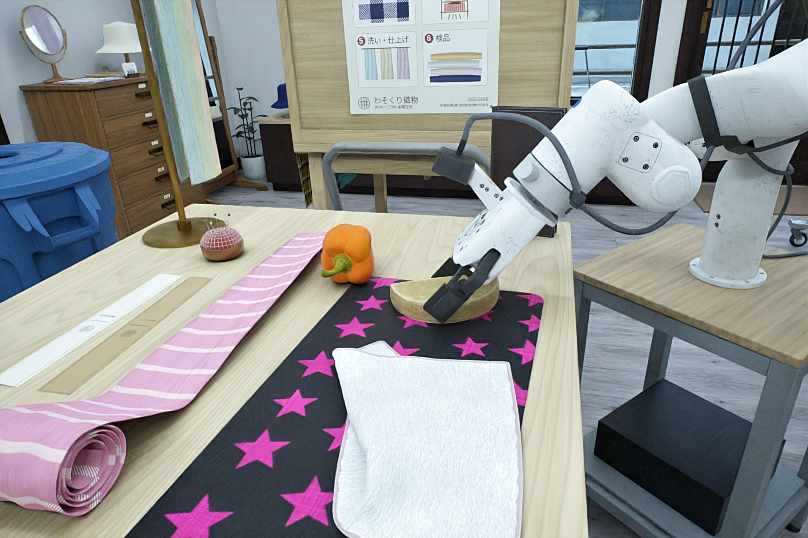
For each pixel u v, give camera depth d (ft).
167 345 2.001
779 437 2.699
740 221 3.017
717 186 3.096
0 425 1.334
